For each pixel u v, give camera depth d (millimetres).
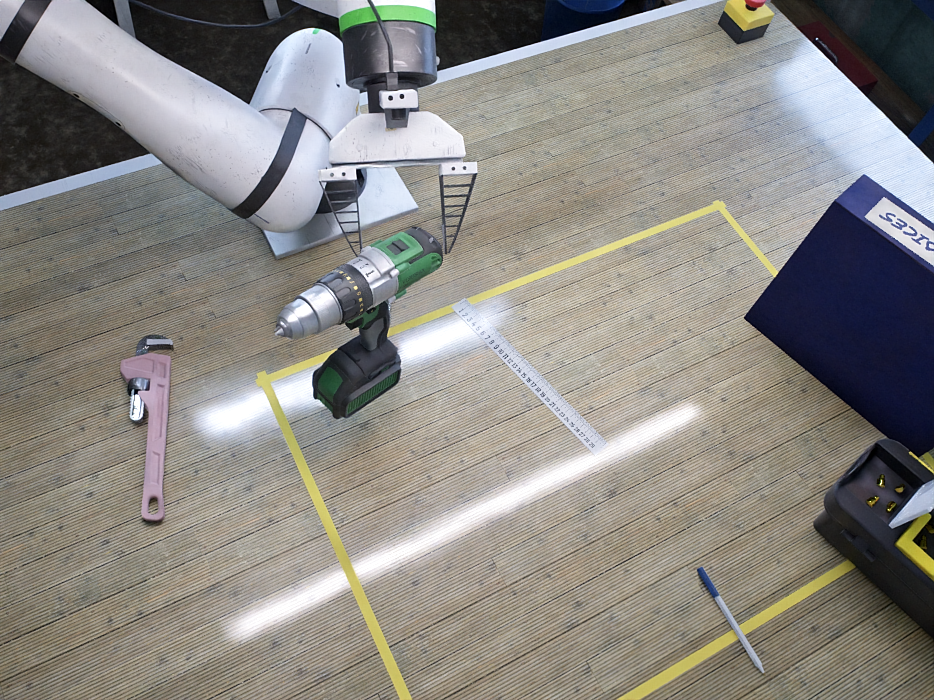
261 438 1069
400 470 1064
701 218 1334
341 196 1241
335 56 1081
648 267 1272
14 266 1168
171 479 1030
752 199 1365
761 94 1501
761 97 1496
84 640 926
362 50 812
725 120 1457
